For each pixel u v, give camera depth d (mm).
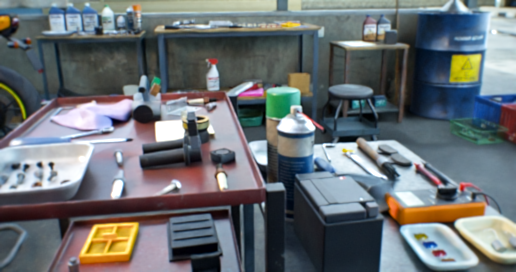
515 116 3267
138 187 614
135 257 1031
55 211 532
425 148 3197
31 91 2844
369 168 1037
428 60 3874
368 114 4109
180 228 1109
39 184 598
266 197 576
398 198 816
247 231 1231
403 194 830
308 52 4148
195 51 3993
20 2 3638
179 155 678
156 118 957
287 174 788
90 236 1088
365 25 3874
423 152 3118
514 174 2725
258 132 3608
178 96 1115
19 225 2179
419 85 4001
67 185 555
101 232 1125
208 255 959
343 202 644
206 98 1065
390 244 733
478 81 3861
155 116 937
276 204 577
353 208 625
